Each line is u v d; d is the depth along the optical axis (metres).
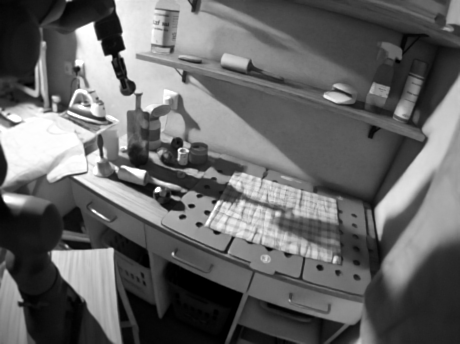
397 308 0.266
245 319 0.874
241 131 1.093
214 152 1.146
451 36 0.520
